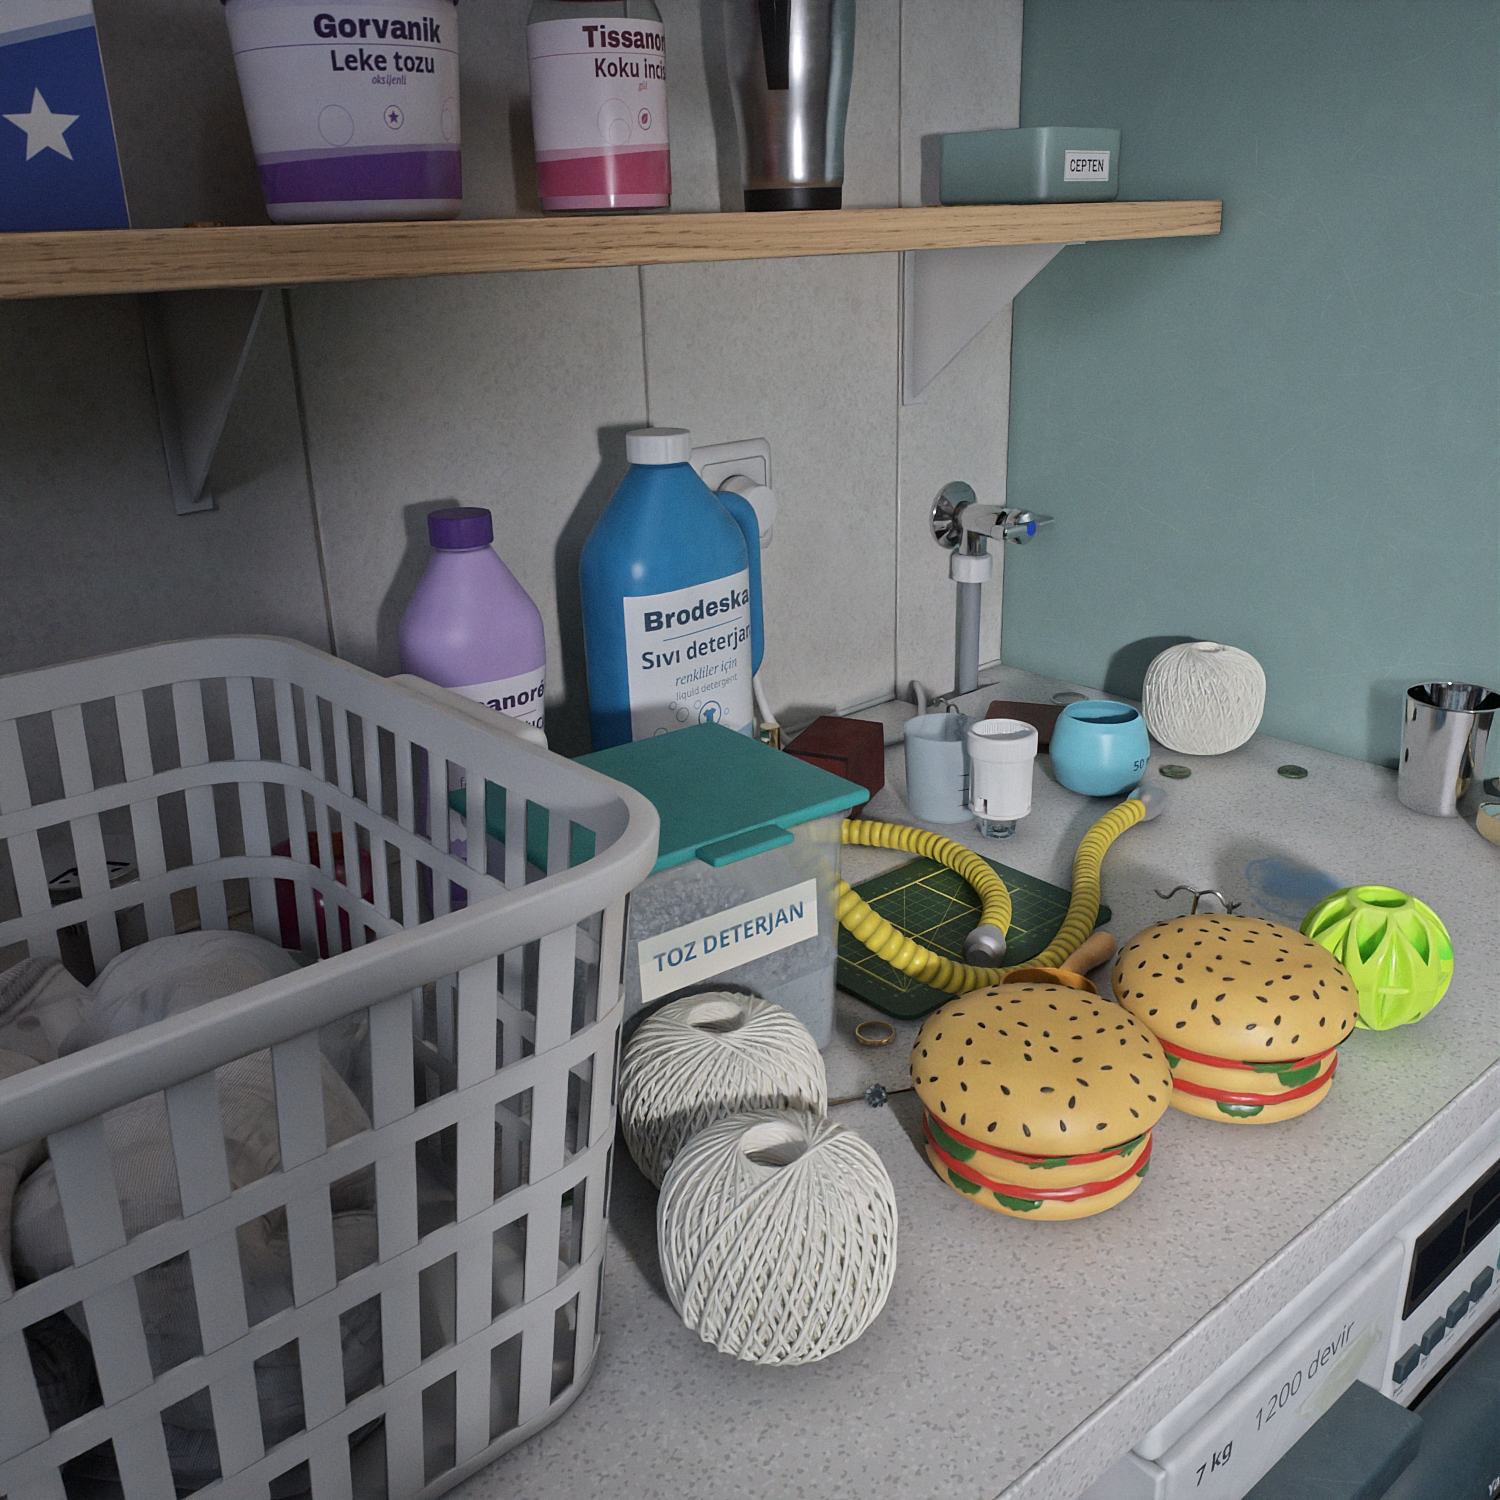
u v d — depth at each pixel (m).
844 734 1.002
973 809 0.943
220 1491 0.401
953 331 1.100
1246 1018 0.621
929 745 1.121
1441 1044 0.705
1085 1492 0.600
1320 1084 0.643
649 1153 0.584
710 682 0.904
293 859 0.681
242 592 0.832
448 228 0.647
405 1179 0.408
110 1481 0.475
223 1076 0.459
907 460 1.172
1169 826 0.962
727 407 1.033
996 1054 0.586
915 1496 0.466
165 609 0.805
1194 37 1.021
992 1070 0.579
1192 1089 0.643
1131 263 1.107
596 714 0.900
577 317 0.932
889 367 1.130
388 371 0.856
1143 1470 0.569
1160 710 1.069
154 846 0.665
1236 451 1.080
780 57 0.807
